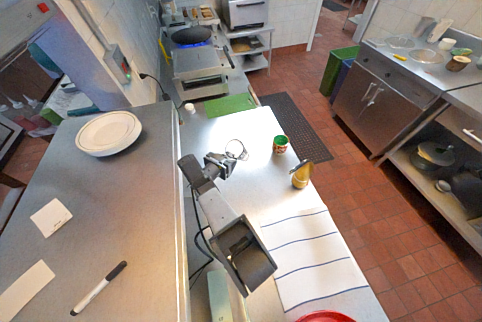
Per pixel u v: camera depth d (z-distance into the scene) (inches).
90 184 23.23
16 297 16.18
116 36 33.45
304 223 26.16
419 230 58.22
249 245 13.82
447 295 48.23
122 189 22.62
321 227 25.74
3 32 13.61
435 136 69.62
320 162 75.50
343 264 22.93
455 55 53.65
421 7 63.98
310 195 28.90
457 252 54.14
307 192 29.23
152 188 22.55
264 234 25.40
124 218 20.36
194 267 23.45
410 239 56.76
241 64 112.70
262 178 31.10
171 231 19.31
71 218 20.58
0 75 84.79
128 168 24.55
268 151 34.65
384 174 71.09
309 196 28.80
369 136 70.24
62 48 23.48
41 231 19.82
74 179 23.78
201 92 49.58
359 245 56.27
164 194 21.99
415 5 65.52
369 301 20.77
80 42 23.49
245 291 10.71
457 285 49.42
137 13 50.89
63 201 21.91
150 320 15.03
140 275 16.99
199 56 48.73
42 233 19.68
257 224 26.46
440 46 56.72
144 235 19.17
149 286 16.44
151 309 15.46
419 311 46.51
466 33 54.42
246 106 48.44
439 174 59.28
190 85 48.06
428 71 49.62
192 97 50.09
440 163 54.46
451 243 55.64
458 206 52.73
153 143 27.19
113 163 25.16
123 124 28.14
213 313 17.82
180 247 18.40
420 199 64.45
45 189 23.02
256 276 10.96
